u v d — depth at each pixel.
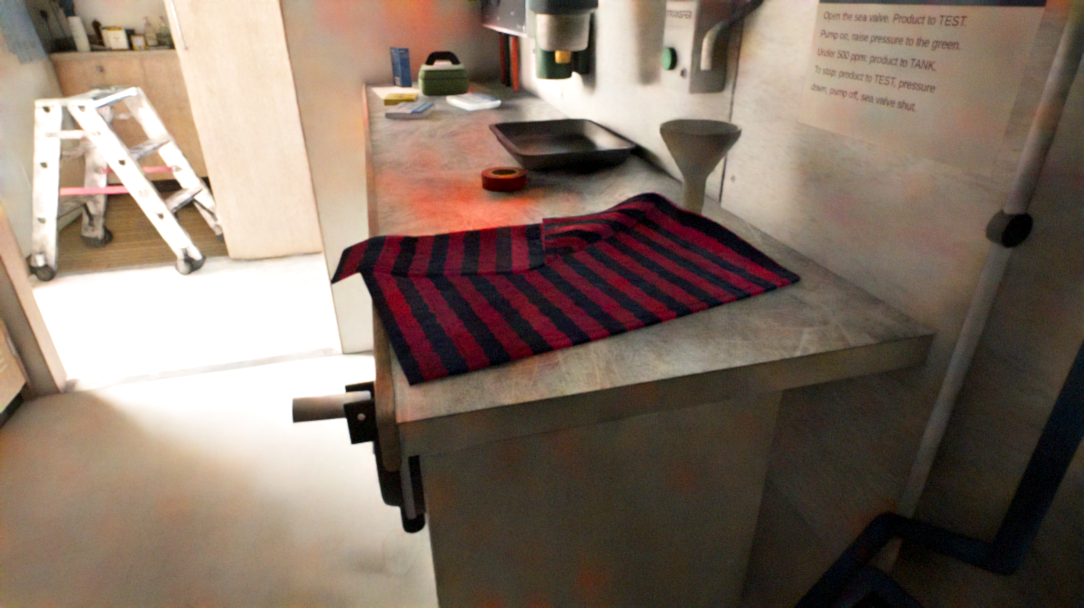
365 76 1.811
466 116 1.327
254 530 1.462
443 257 0.600
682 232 0.648
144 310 2.497
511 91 1.657
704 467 0.473
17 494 1.577
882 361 0.474
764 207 0.668
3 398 1.797
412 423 0.386
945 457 0.480
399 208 0.762
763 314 0.503
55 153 2.555
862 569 0.490
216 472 1.642
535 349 0.450
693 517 0.495
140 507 1.532
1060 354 0.386
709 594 0.546
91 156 2.942
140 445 1.745
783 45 0.604
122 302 2.565
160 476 1.631
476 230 0.642
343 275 0.562
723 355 0.447
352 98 1.827
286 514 1.506
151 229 3.368
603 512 0.466
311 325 2.368
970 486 0.461
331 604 1.283
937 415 0.456
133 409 1.897
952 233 0.449
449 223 0.710
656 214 0.695
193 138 3.857
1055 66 0.348
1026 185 0.374
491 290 0.540
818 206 0.585
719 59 0.696
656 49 0.869
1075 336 0.376
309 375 2.056
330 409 0.783
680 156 0.605
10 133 3.027
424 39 1.809
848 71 0.526
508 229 0.646
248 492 1.575
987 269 0.403
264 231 2.910
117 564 1.379
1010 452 0.427
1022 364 0.411
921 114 0.461
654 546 0.498
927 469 0.477
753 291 0.533
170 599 1.297
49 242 2.715
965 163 0.432
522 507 0.442
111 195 3.938
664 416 0.439
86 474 1.641
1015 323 0.412
